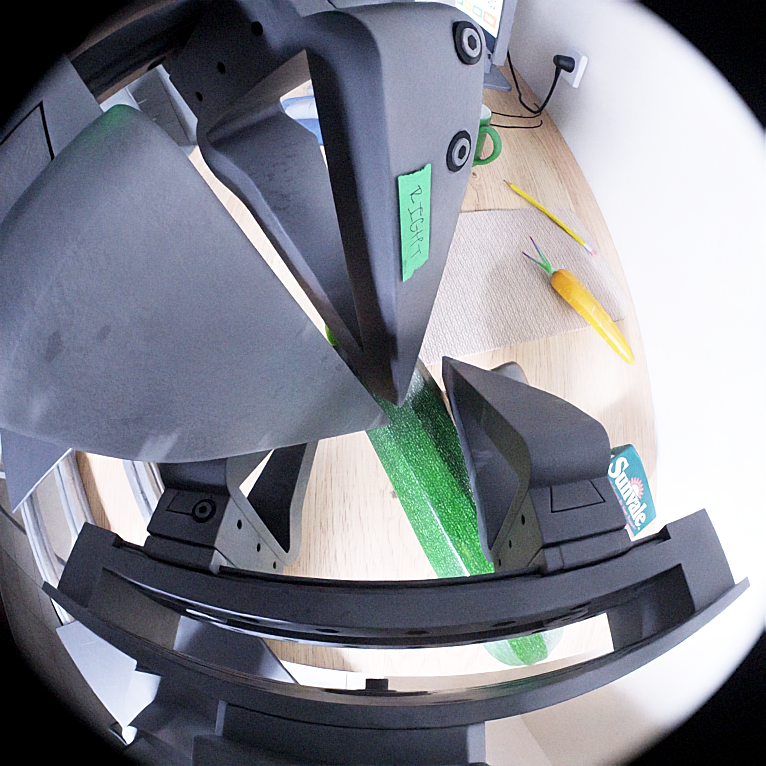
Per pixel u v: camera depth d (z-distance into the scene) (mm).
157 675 182
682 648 141
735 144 104
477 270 355
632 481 246
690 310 243
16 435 266
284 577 51
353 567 270
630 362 298
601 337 334
